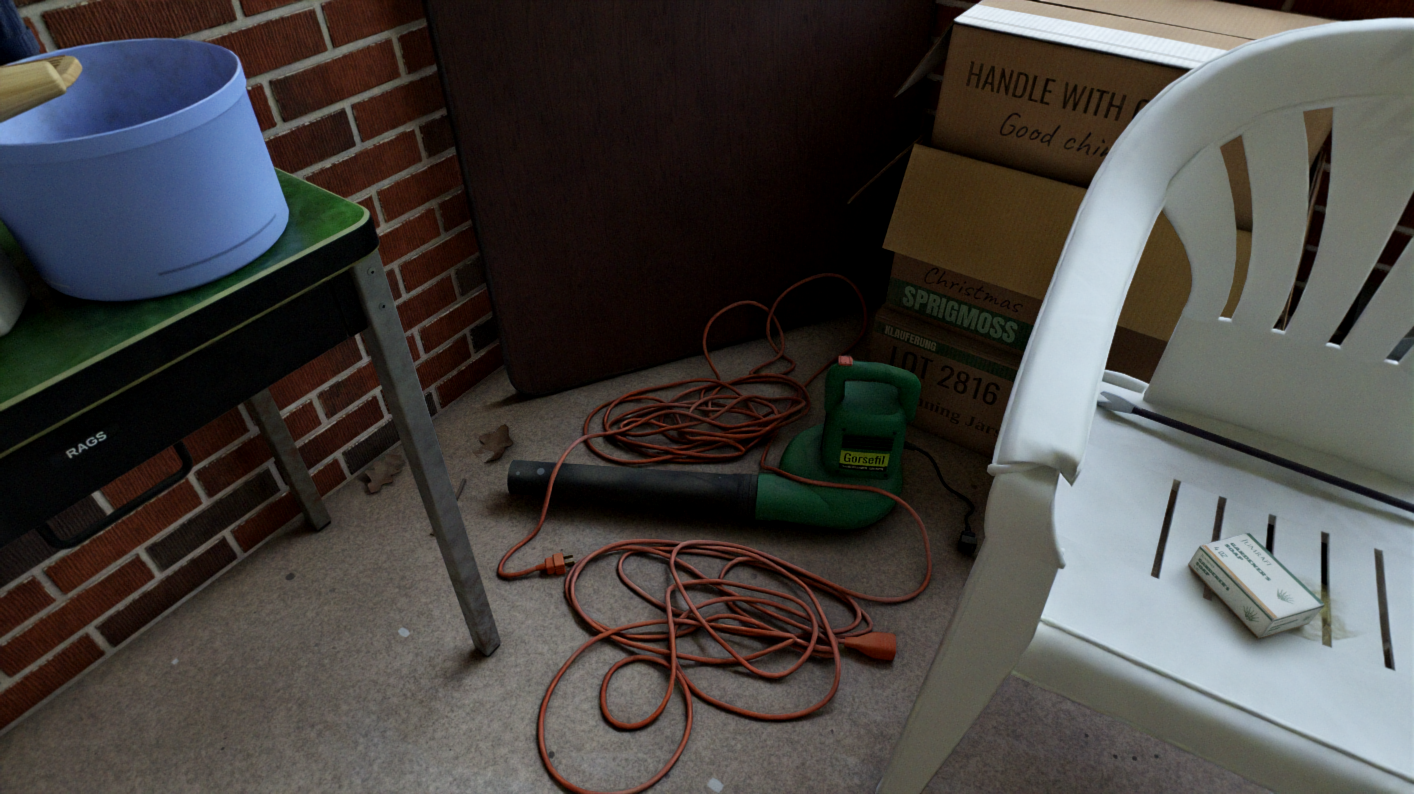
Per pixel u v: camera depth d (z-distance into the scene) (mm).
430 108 1319
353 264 740
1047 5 1214
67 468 621
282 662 1224
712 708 1166
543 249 1479
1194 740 727
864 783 1088
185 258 637
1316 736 693
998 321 1374
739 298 1713
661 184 1499
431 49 1278
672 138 1457
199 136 606
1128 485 919
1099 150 1150
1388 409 904
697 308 1686
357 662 1223
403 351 845
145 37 954
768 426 1531
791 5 1407
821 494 1347
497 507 1445
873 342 1526
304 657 1229
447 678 1203
